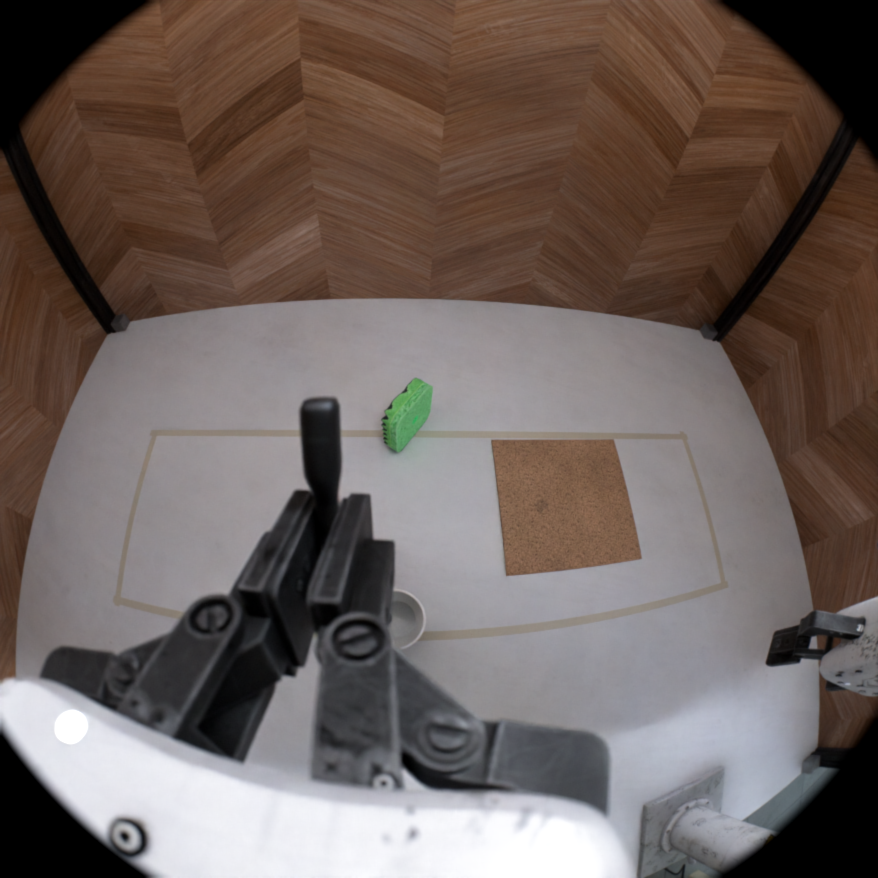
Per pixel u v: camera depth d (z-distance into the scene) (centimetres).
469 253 71.3
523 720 42.0
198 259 64.3
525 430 66.3
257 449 60.4
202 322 75.3
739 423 72.8
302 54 32.0
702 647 46.9
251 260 67.6
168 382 66.1
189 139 40.2
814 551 52.2
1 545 35.4
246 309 77.9
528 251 70.6
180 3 16.3
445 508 58.0
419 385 56.4
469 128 46.8
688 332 87.8
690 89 32.5
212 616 5.5
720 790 30.3
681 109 36.8
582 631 49.1
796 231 48.7
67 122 24.8
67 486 51.6
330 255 69.5
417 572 52.6
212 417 62.8
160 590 46.1
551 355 76.4
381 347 73.7
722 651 46.2
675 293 78.0
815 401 54.6
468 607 50.5
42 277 44.4
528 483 60.7
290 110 40.7
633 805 32.8
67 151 30.1
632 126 42.6
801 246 50.2
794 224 48.1
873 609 8.9
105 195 43.0
